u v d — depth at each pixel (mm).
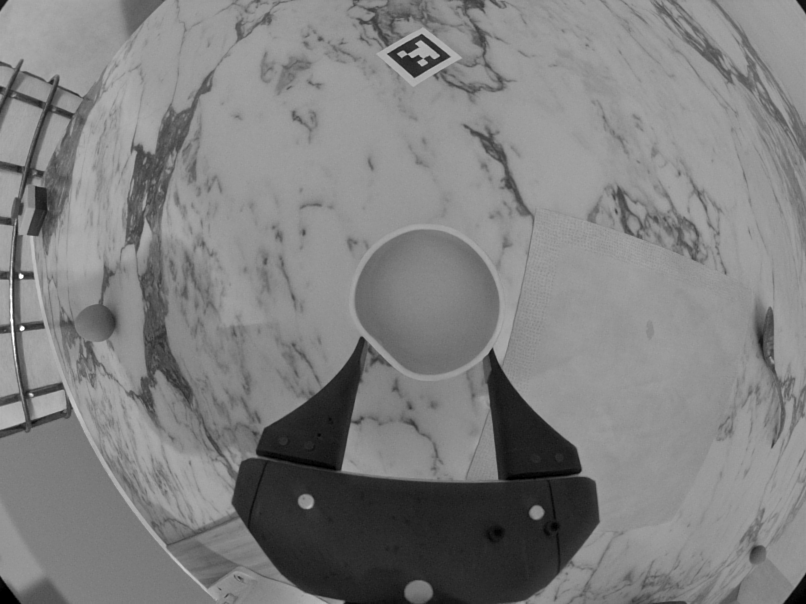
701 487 188
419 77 217
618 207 201
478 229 215
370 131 223
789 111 138
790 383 163
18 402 395
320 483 99
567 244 206
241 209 237
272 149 233
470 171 215
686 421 193
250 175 236
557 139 206
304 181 230
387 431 227
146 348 257
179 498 262
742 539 163
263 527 82
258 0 235
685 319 193
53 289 292
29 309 489
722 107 174
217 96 241
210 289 243
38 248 305
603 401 205
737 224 181
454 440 221
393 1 217
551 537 81
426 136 218
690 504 190
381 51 220
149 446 264
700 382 191
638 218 199
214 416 247
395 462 227
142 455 267
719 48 163
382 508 93
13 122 268
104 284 266
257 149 235
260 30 234
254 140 235
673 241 195
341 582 69
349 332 228
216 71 241
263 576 241
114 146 264
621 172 199
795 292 163
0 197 310
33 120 354
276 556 75
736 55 156
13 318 404
